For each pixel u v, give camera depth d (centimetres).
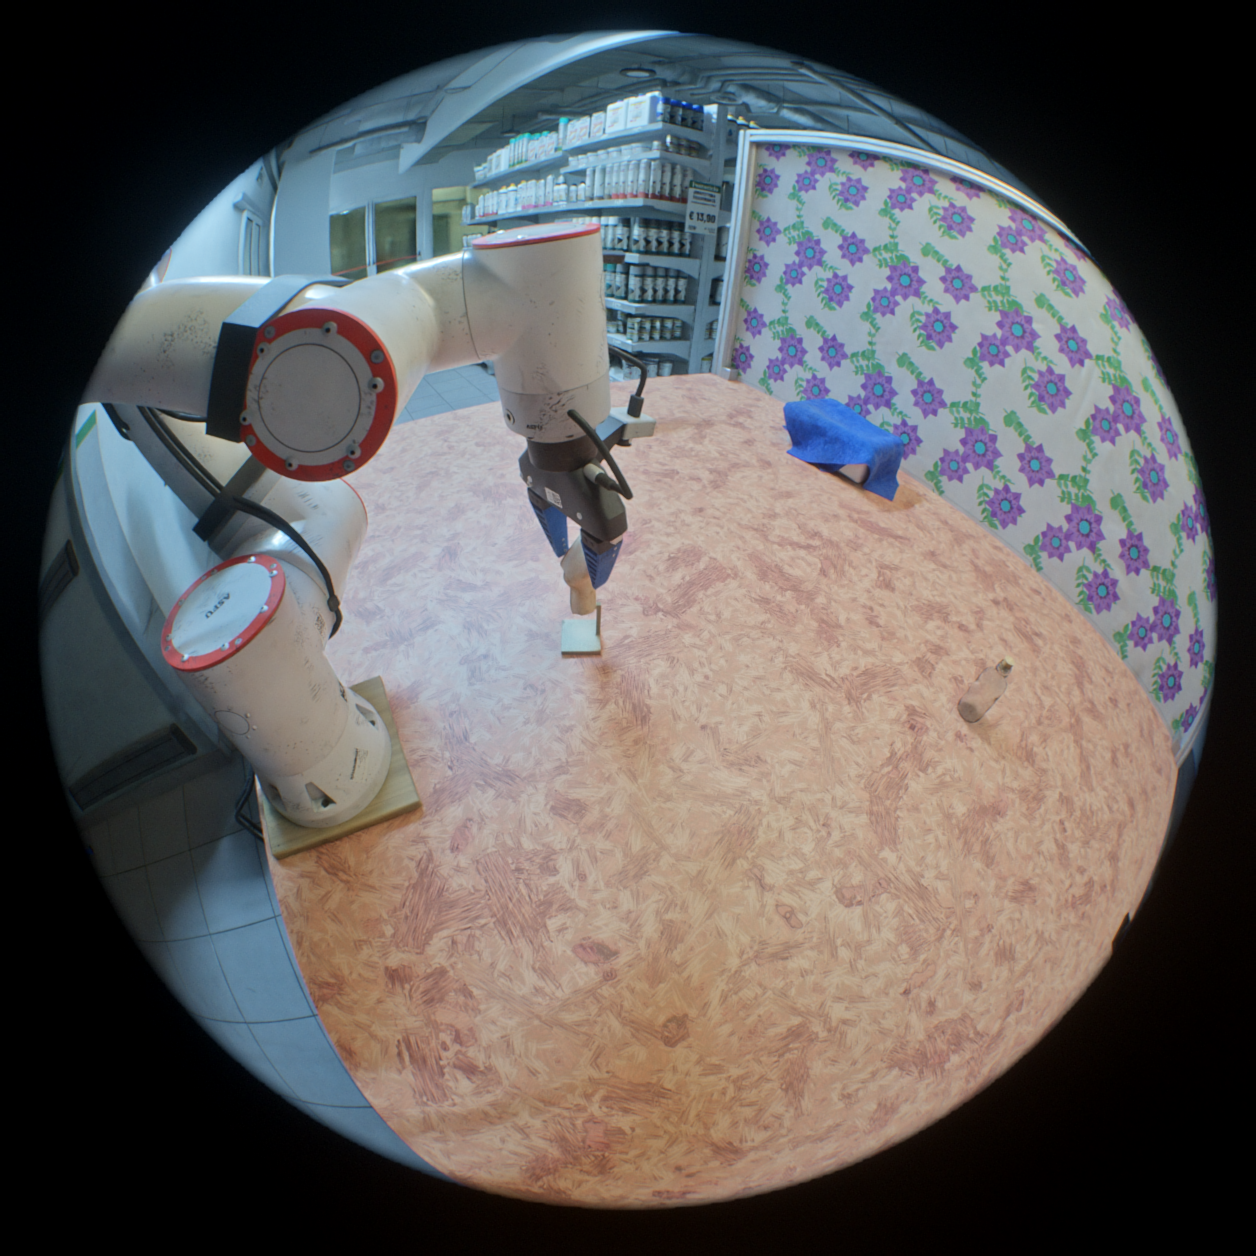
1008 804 41.4
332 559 36.5
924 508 87.3
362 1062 21.7
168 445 22.7
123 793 85.7
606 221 188.9
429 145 391.5
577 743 46.5
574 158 189.5
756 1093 23.2
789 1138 18.6
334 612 36.5
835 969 31.1
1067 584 69.4
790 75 185.7
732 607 61.6
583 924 34.2
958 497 88.1
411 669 51.3
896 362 88.0
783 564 68.9
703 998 29.9
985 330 65.3
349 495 41.5
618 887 36.7
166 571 104.1
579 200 205.4
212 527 29.5
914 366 84.5
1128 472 47.9
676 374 248.4
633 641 56.5
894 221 67.9
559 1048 26.3
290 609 28.3
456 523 71.4
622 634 57.1
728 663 54.9
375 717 42.1
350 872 34.5
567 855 38.4
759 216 97.2
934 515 85.7
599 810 41.7
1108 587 59.9
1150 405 34.4
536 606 59.6
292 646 28.4
